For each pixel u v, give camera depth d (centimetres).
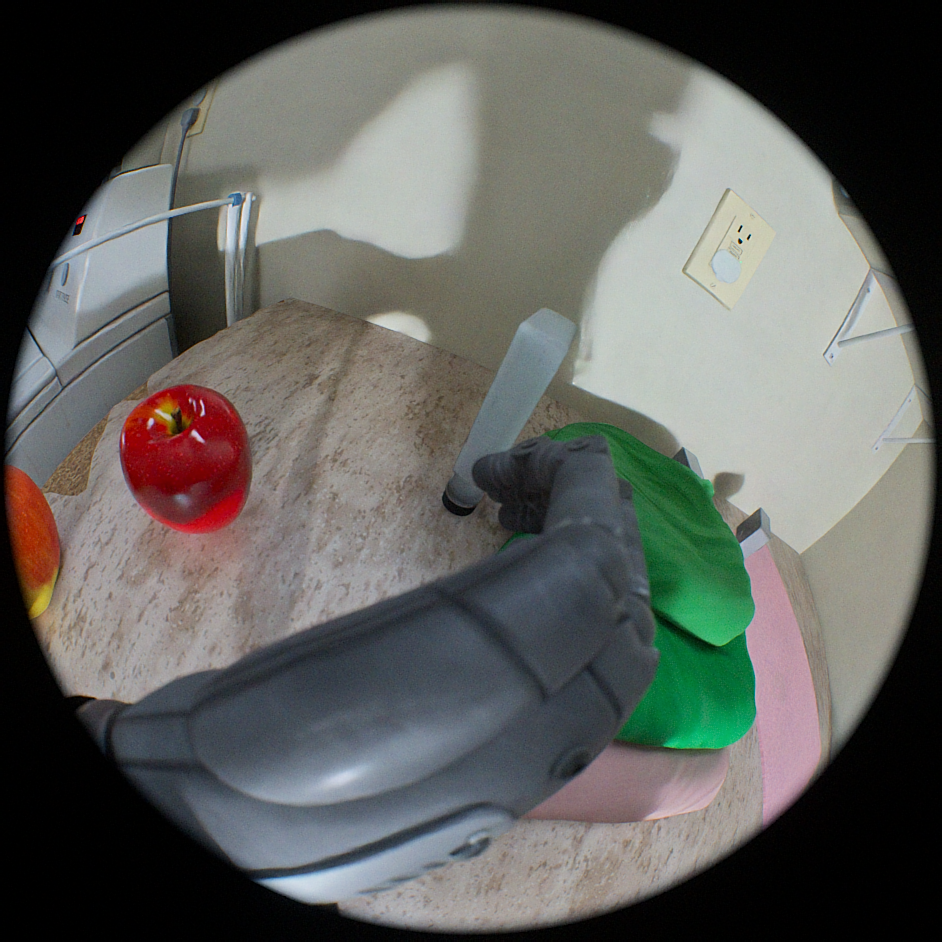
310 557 15.1
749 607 13.5
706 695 11.1
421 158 20.3
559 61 10.1
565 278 26.3
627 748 10.3
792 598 28.7
